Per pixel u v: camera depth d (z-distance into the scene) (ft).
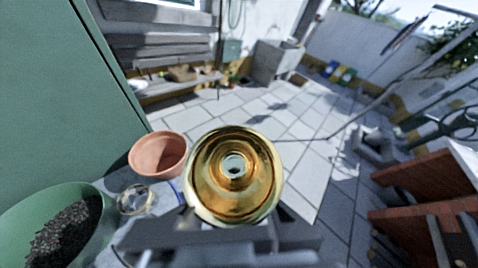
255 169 0.576
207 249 0.192
